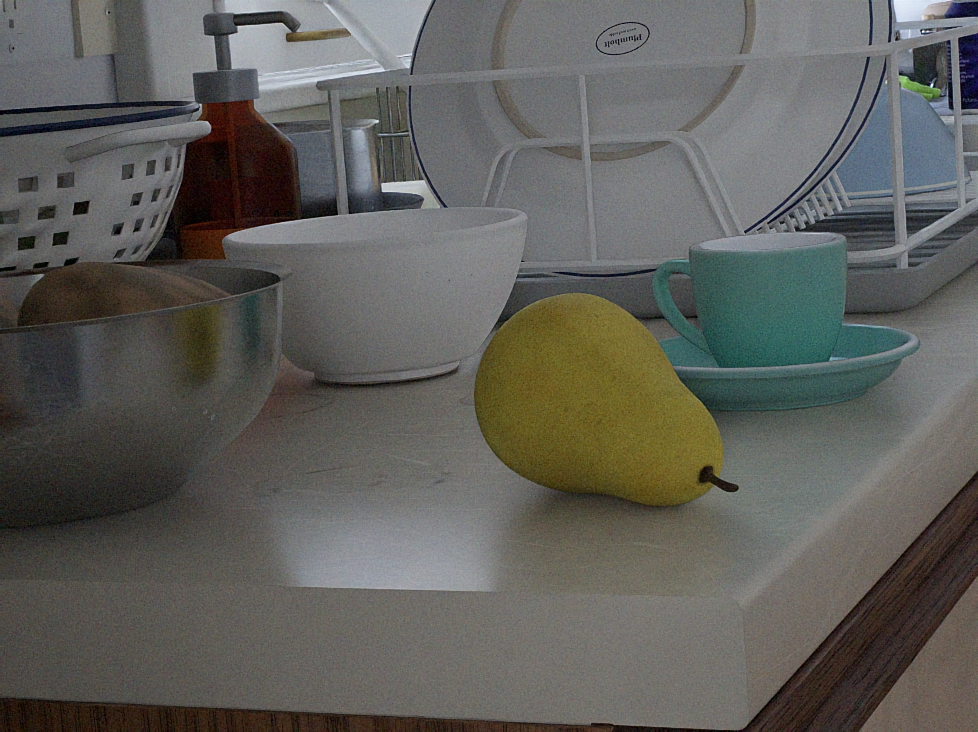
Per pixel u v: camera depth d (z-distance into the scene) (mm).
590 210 1240
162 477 836
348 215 1166
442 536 771
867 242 1447
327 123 1609
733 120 1253
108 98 1643
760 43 1263
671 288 1216
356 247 1034
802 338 952
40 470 799
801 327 950
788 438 888
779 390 931
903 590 918
